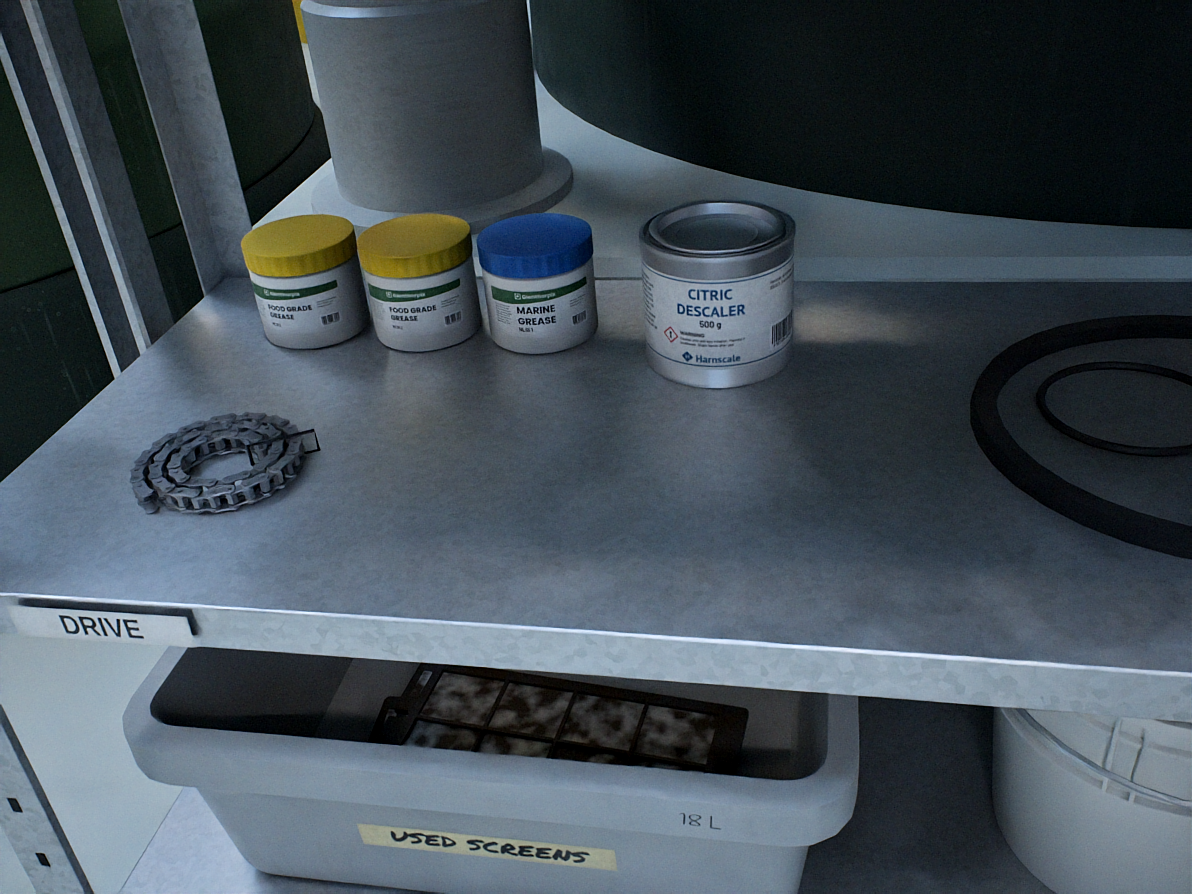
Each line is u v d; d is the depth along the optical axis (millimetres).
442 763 657
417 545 587
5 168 1347
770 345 695
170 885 806
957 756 848
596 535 582
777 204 986
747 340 684
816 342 743
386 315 766
